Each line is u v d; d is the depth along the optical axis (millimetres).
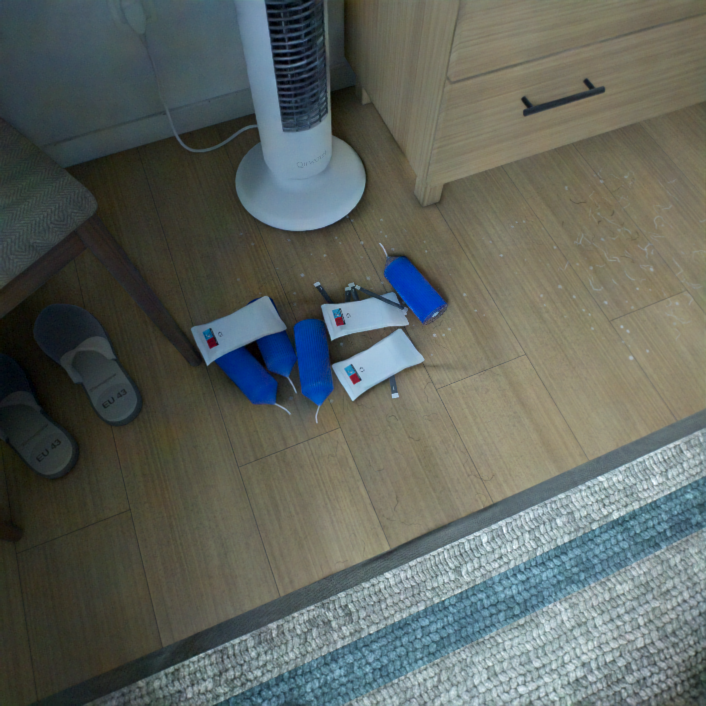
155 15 972
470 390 952
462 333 1000
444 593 807
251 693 750
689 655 771
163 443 909
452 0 715
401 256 1004
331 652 773
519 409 937
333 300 1030
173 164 1176
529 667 765
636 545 836
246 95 1193
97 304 1025
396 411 935
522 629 786
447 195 1141
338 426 923
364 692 751
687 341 995
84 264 1064
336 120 1235
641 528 847
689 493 870
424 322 980
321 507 865
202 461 896
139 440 911
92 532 847
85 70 1017
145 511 861
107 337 978
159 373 964
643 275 1057
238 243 1086
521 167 1175
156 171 1168
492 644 778
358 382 943
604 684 756
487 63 793
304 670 763
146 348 985
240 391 950
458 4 707
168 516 858
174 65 1079
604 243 1089
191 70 1102
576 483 878
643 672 762
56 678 761
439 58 803
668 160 1187
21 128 1066
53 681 759
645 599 803
